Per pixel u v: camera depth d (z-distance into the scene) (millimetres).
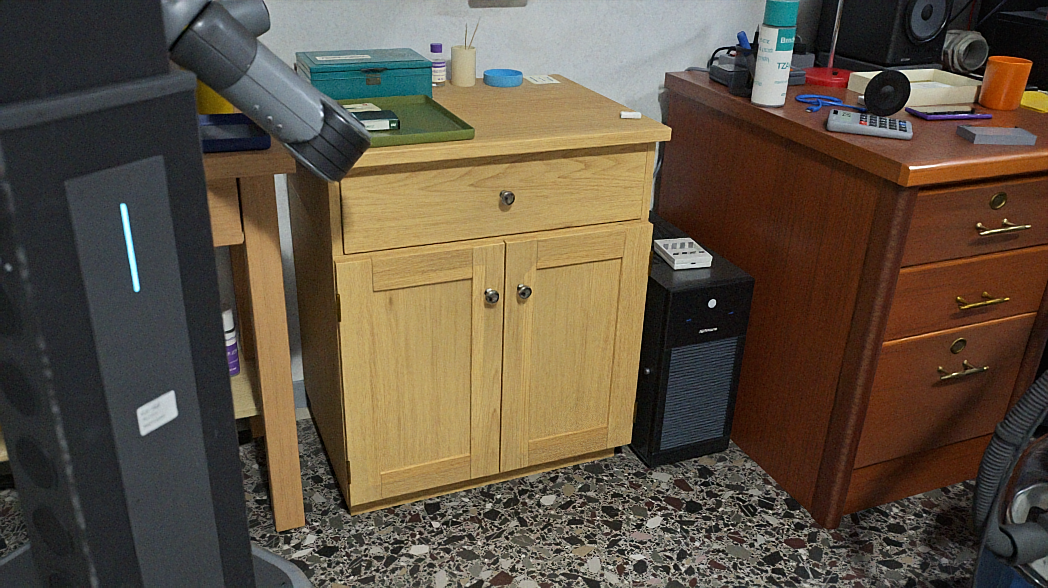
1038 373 2368
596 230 1645
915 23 1997
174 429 968
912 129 1646
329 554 1653
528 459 1804
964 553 1715
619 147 1606
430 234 1530
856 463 1731
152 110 847
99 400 876
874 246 1534
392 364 1597
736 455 1983
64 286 812
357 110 1566
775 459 1891
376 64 1655
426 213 1511
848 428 1665
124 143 830
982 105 1837
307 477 1859
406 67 1678
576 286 1684
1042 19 1972
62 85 779
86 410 866
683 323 1773
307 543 1678
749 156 1830
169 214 892
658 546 1704
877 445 1733
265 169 1379
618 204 1656
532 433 1790
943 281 1611
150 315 902
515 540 1705
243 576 1133
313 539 1688
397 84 1686
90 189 809
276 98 1101
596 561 1660
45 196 775
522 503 1806
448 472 1738
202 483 1025
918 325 1634
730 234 1929
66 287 814
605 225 1668
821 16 2162
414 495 1793
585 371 1778
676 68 2127
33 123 748
